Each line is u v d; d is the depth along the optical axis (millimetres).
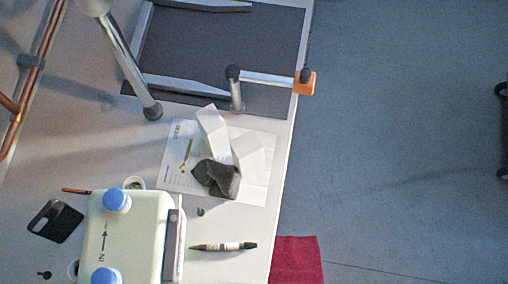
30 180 1075
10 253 1022
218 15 1205
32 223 888
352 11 2261
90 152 1094
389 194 1961
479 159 2001
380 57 2174
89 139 1105
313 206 1952
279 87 1133
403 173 1989
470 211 1929
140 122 1116
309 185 1982
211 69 1154
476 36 2198
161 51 1174
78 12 1223
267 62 1156
